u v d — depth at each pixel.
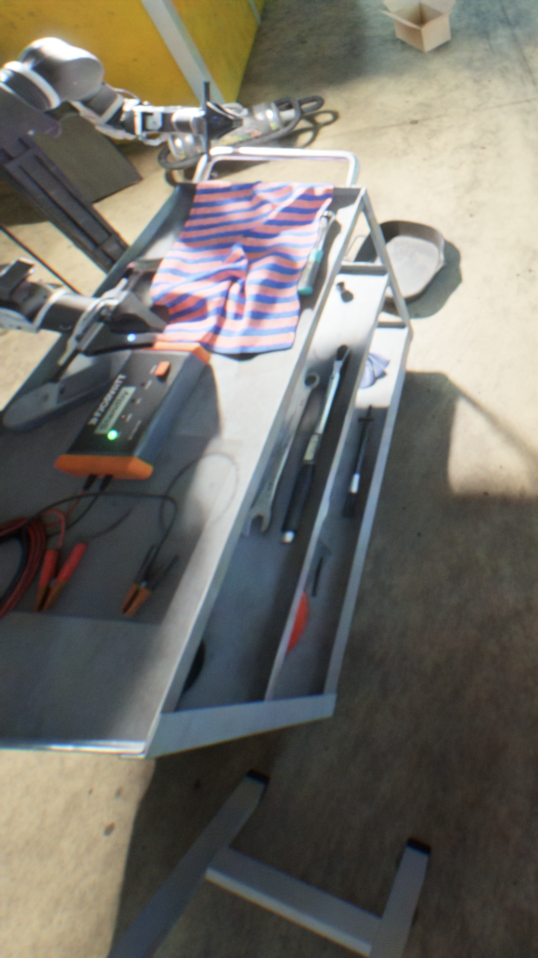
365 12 3.576
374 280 1.320
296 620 1.026
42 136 1.905
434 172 2.340
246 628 0.818
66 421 0.767
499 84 2.899
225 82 2.649
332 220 1.060
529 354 1.681
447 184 2.282
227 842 0.888
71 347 0.709
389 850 0.946
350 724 1.063
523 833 0.962
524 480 1.404
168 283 0.928
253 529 0.916
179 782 1.004
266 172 2.330
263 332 0.875
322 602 1.070
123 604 0.602
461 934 0.882
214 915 0.894
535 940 0.878
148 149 2.443
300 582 0.846
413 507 1.354
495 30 3.391
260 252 1.001
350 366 1.146
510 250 2.005
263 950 0.869
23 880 0.918
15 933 0.879
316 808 0.982
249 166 2.359
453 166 2.372
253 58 3.090
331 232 1.050
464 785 1.004
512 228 2.090
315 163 2.379
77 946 0.870
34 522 0.663
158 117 1.049
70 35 2.086
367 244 1.941
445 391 1.586
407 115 2.668
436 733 1.055
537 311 1.802
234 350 0.847
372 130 2.570
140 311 0.770
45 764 1.019
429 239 2.022
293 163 2.378
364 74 2.966
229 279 0.946
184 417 0.773
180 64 2.292
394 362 1.466
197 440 0.749
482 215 2.143
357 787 1.001
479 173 2.338
